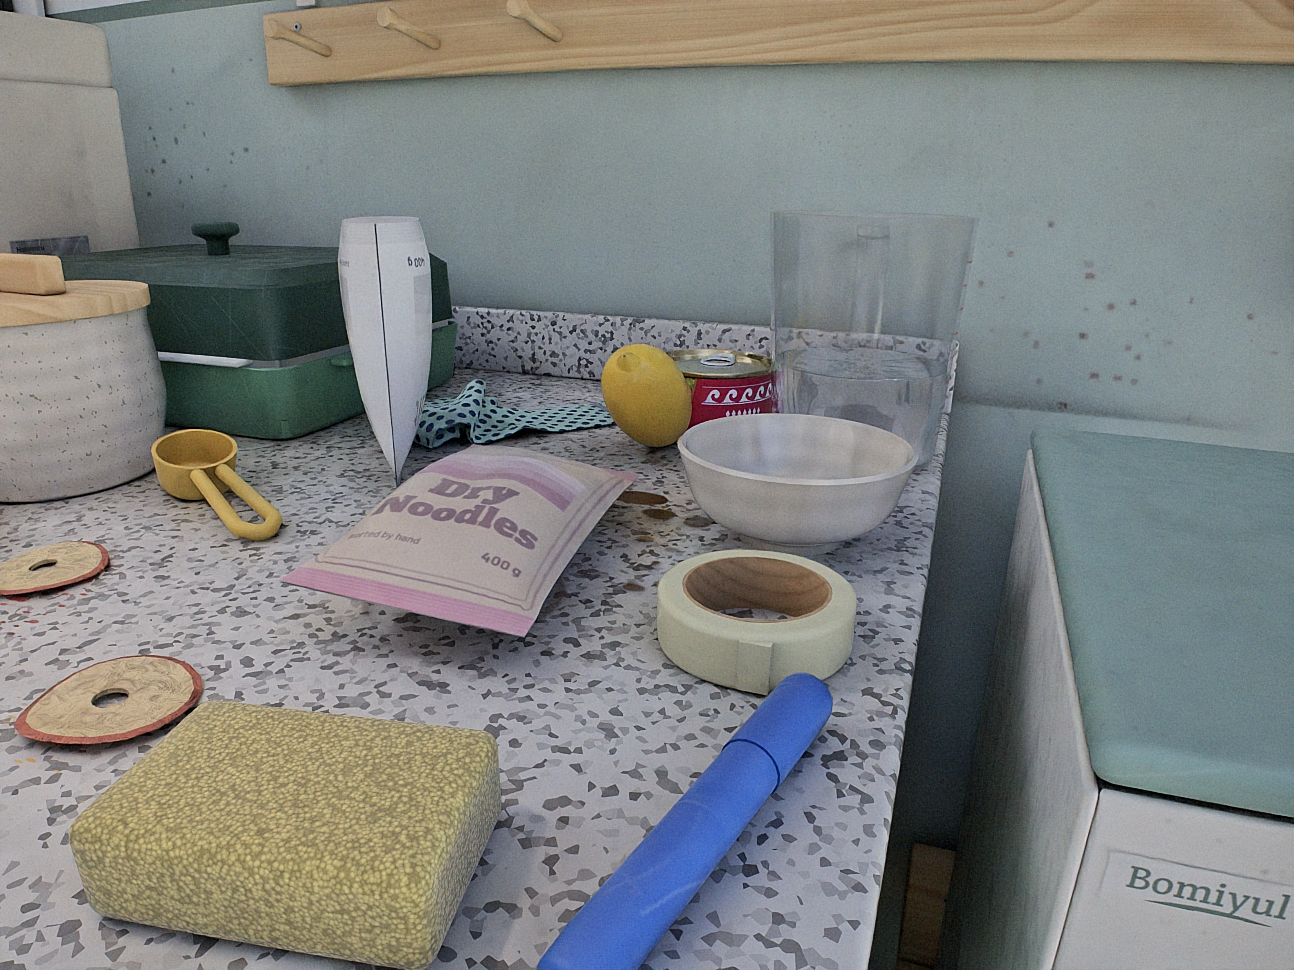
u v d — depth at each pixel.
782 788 0.237
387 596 0.290
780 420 0.443
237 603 0.336
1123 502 0.373
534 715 0.268
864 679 0.290
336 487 0.466
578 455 0.527
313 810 0.185
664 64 0.623
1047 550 0.363
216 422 0.555
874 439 0.420
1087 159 0.565
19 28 0.626
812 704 0.248
